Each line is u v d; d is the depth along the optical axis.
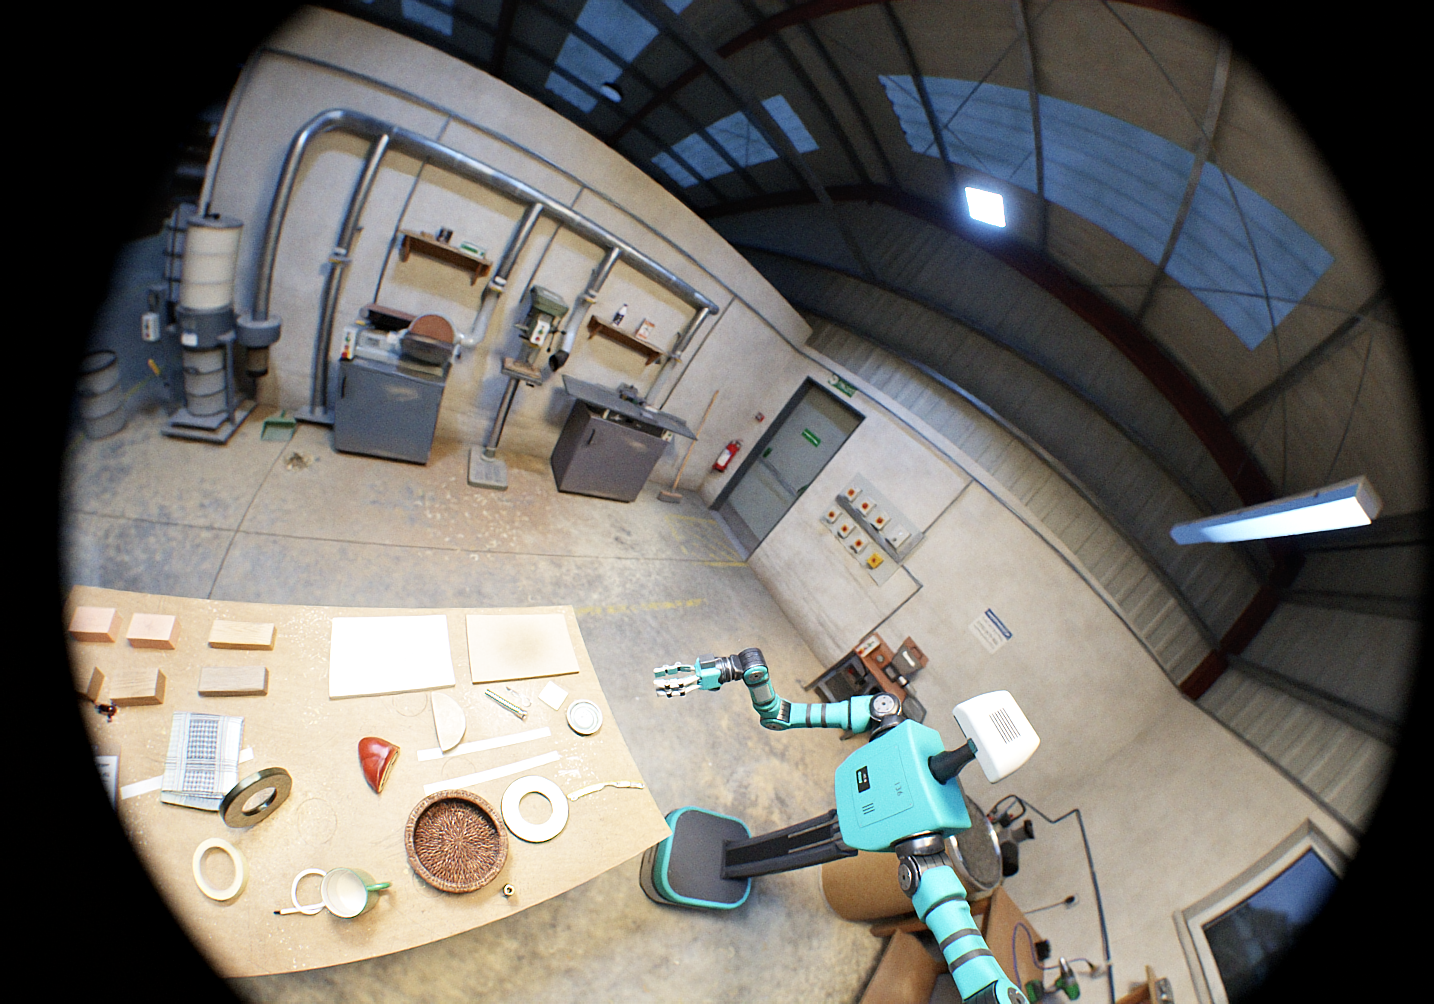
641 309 2.431
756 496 4.111
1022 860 1.293
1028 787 1.805
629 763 0.731
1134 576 1.662
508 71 1.809
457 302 1.558
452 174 0.947
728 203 5.083
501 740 0.570
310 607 0.399
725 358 3.265
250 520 0.646
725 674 0.729
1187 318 0.985
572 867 0.450
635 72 2.077
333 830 0.195
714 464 4.167
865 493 3.072
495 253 1.492
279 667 0.276
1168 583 1.394
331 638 0.402
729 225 5.162
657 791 1.388
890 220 3.145
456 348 1.498
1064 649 1.868
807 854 0.811
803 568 3.447
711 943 0.850
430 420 1.628
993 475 2.510
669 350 2.867
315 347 1.013
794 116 2.518
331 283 0.824
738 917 1.007
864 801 0.636
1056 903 0.779
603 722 0.779
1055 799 1.578
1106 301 1.710
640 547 2.887
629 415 2.514
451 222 1.165
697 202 5.593
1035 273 2.075
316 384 1.092
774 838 0.962
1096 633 1.718
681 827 1.100
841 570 3.182
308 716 0.282
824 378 3.458
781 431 3.957
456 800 0.406
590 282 1.967
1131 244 1.059
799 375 3.668
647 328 2.468
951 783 0.598
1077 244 1.541
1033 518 2.136
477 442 2.369
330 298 0.873
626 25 1.285
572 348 2.348
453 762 0.462
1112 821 0.955
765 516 4.000
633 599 2.368
